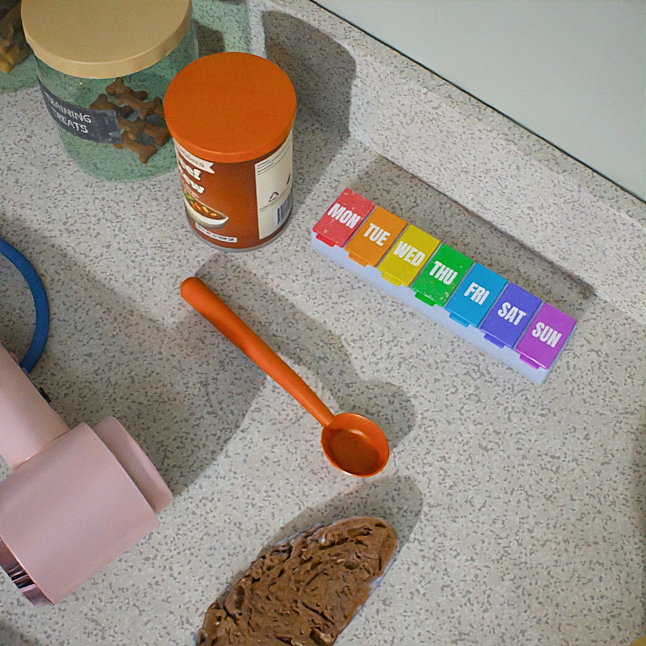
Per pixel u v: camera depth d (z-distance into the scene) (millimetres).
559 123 593
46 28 593
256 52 718
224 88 589
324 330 642
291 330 642
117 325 639
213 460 598
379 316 648
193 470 594
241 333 617
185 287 637
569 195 605
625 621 558
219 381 623
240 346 618
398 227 651
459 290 630
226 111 581
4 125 715
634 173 581
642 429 616
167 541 573
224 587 562
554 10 530
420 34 617
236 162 579
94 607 553
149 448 600
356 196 662
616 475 601
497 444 608
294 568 558
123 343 633
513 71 587
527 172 615
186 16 604
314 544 562
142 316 643
